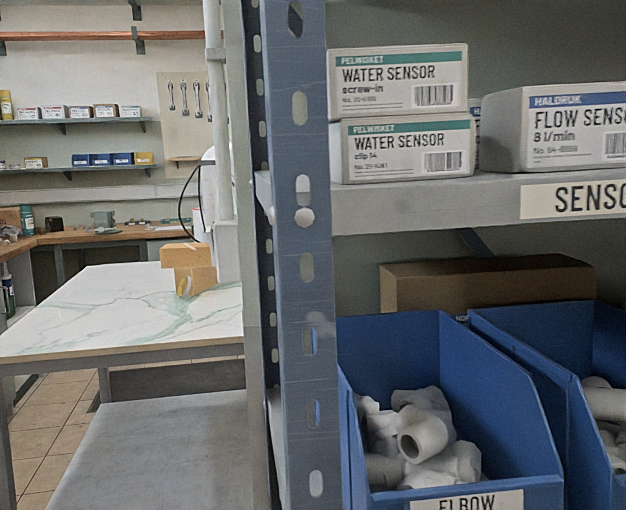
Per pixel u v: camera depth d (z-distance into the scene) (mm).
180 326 1701
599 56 778
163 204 4308
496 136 449
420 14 742
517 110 414
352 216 370
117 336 1641
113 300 2042
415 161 404
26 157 4038
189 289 1987
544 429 459
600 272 831
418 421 511
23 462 2730
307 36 344
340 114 396
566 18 764
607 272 832
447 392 658
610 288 837
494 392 540
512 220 383
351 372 663
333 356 380
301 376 380
